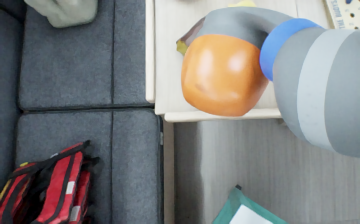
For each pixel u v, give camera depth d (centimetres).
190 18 87.2
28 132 118.8
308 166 140.5
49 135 116.8
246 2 83.6
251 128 148.6
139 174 108.4
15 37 126.4
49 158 111.2
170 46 86.8
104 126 114.0
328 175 137.9
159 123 113.0
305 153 141.8
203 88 45.5
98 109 116.9
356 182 134.7
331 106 30.7
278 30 38.8
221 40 46.9
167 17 88.5
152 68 84.9
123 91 115.2
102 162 105.8
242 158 146.9
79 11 113.8
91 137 113.8
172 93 84.4
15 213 94.1
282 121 137.2
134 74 115.1
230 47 46.0
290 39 37.1
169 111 83.7
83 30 121.5
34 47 125.1
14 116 123.8
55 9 111.3
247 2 83.6
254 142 147.2
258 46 46.9
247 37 47.0
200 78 45.7
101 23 120.7
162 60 86.5
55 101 119.5
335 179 136.9
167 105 84.1
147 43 86.3
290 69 35.0
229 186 145.7
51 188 91.9
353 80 28.9
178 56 85.9
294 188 139.9
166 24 88.2
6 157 117.3
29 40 126.3
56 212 78.6
